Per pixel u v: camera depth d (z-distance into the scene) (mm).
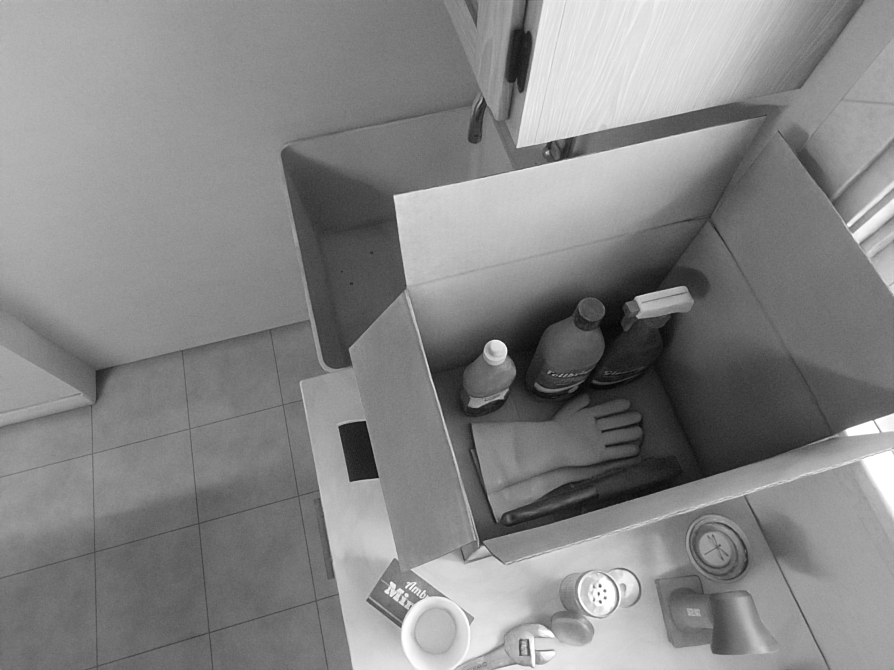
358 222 1518
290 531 1715
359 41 1100
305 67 1119
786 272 621
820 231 566
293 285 1795
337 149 1286
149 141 1173
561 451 884
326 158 1300
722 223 701
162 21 966
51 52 961
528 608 812
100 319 1676
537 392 901
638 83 528
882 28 504
